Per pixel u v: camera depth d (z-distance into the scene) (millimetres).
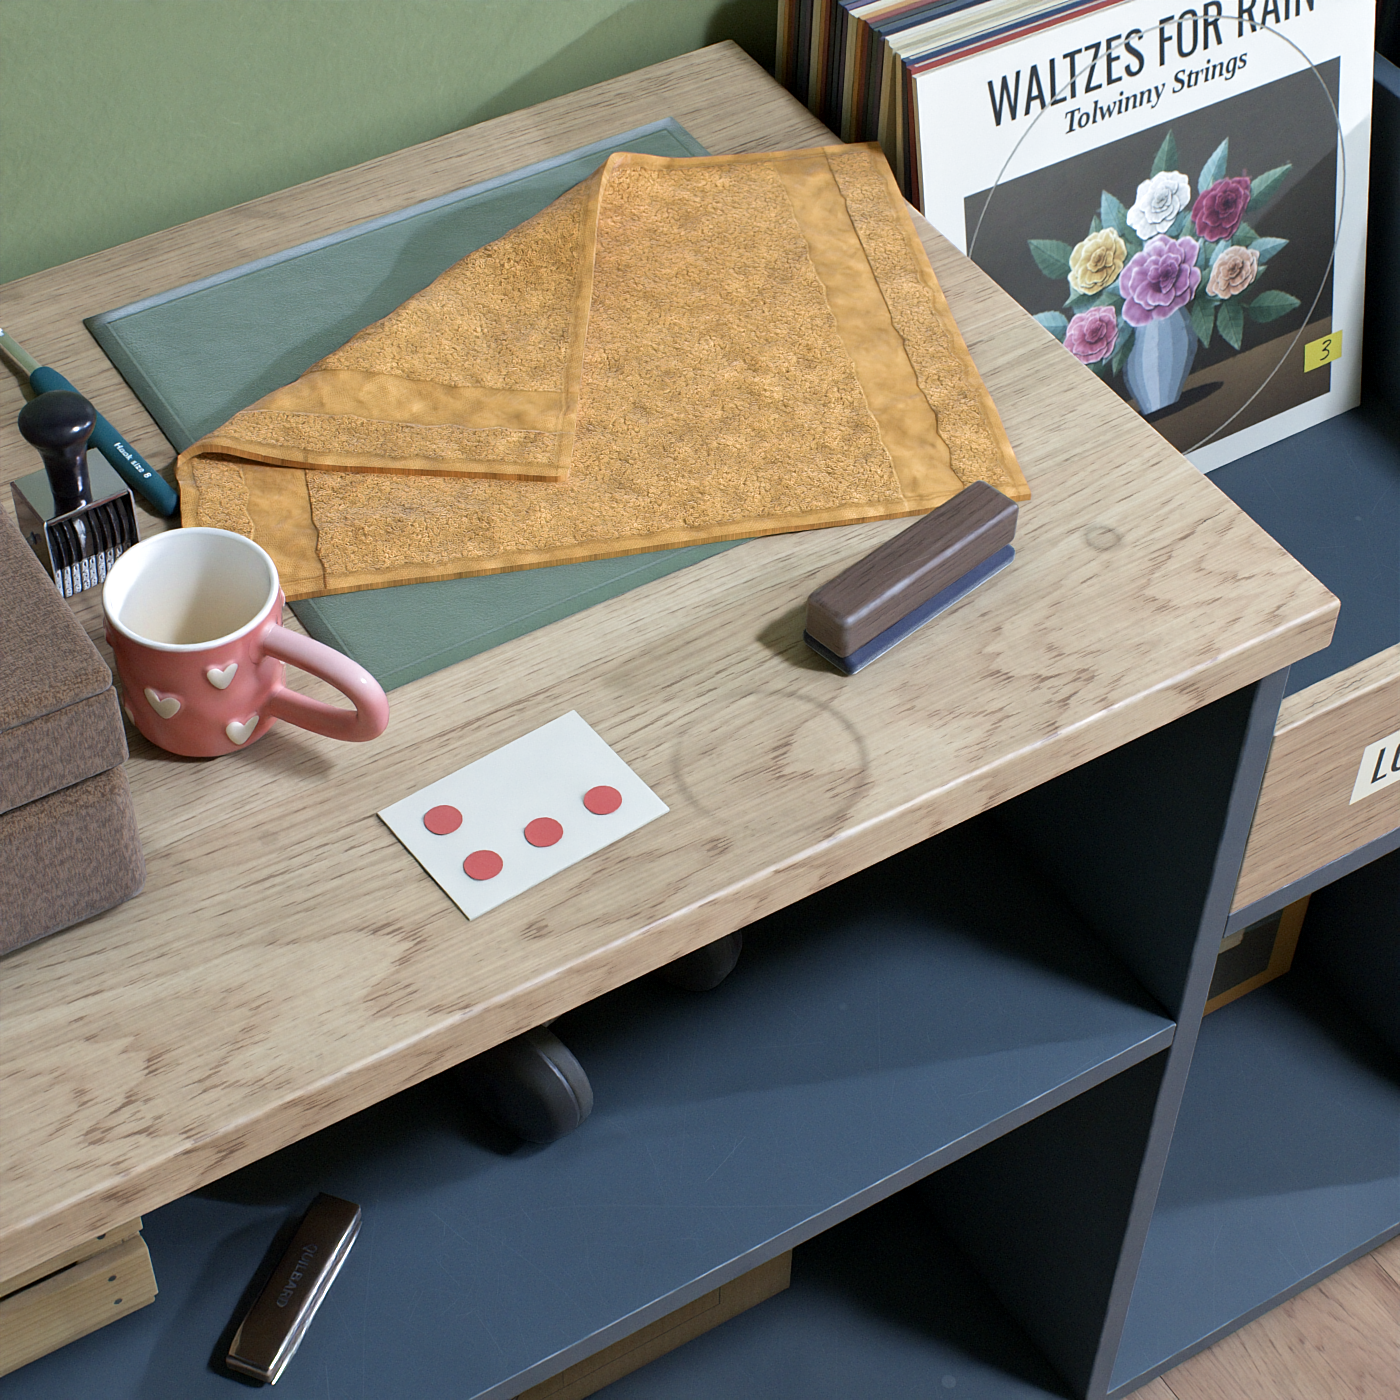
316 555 1249
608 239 1413
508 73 1501
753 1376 1816
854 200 1442
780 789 1169
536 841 1143
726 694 1205
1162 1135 1585
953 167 1468
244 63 1403
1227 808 1370
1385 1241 1916
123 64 1364
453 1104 1453
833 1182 1424
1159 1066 1534
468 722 1191
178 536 1162
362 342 1332
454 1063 1102
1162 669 1221
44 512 1190
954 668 1219
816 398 1332
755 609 1241
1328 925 2015
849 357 1353
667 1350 1822
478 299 1365
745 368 1346
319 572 1242
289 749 1178
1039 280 1537
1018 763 1189
